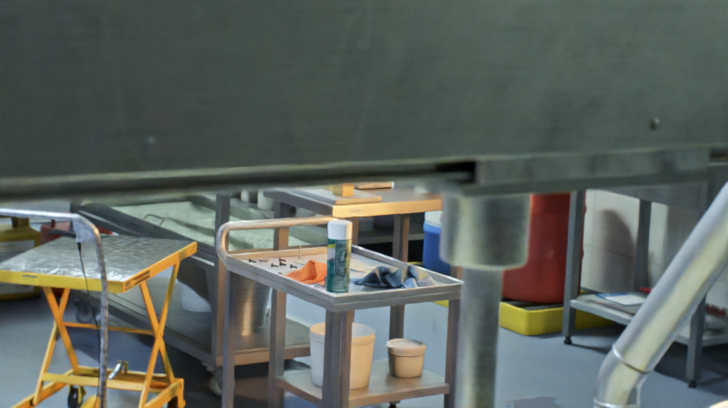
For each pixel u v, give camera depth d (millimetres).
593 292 7766
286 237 5686
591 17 1772
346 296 4224
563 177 1852
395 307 5994
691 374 6564
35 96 1441
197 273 6712
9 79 1426
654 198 6685
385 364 5968
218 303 6057
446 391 5731
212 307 6450
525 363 6852
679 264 2768
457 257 2029
